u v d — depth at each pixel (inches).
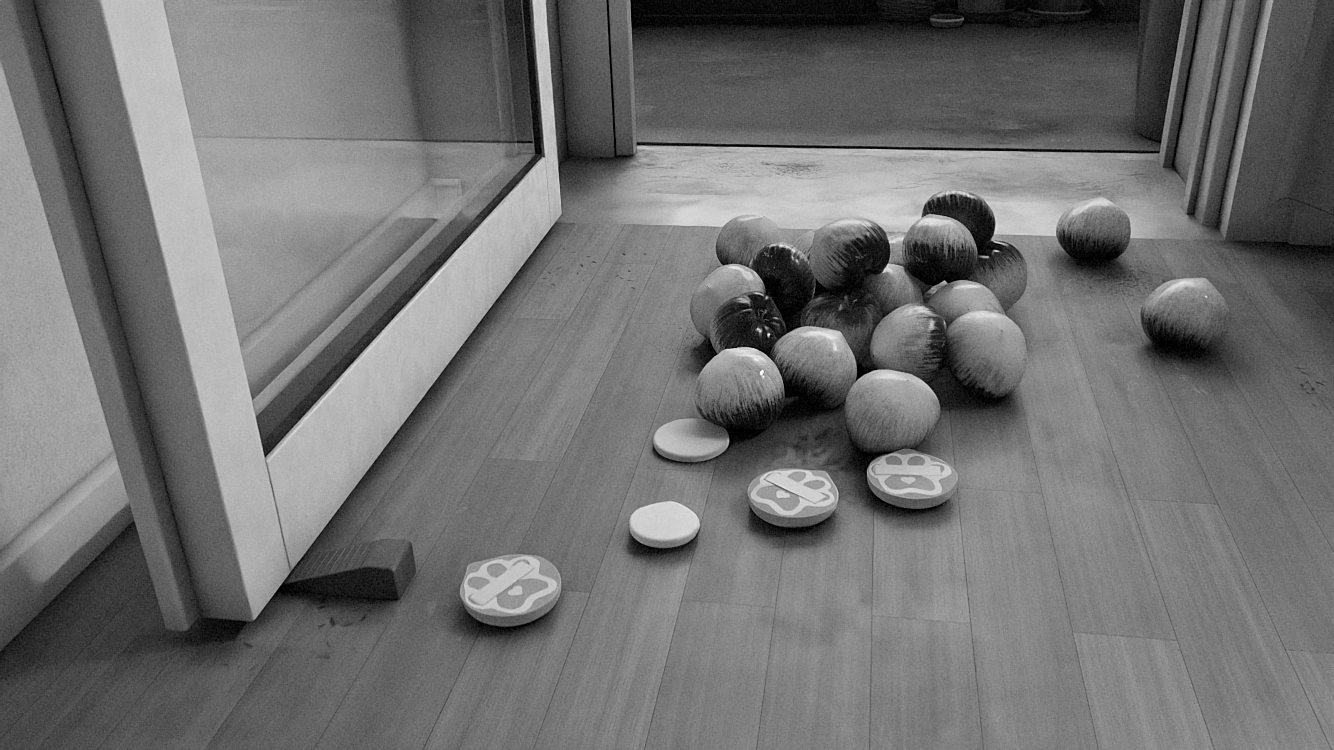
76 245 27.06
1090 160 70.44
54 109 26.01
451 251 47.33
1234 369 45.62
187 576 32.18
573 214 64.44
